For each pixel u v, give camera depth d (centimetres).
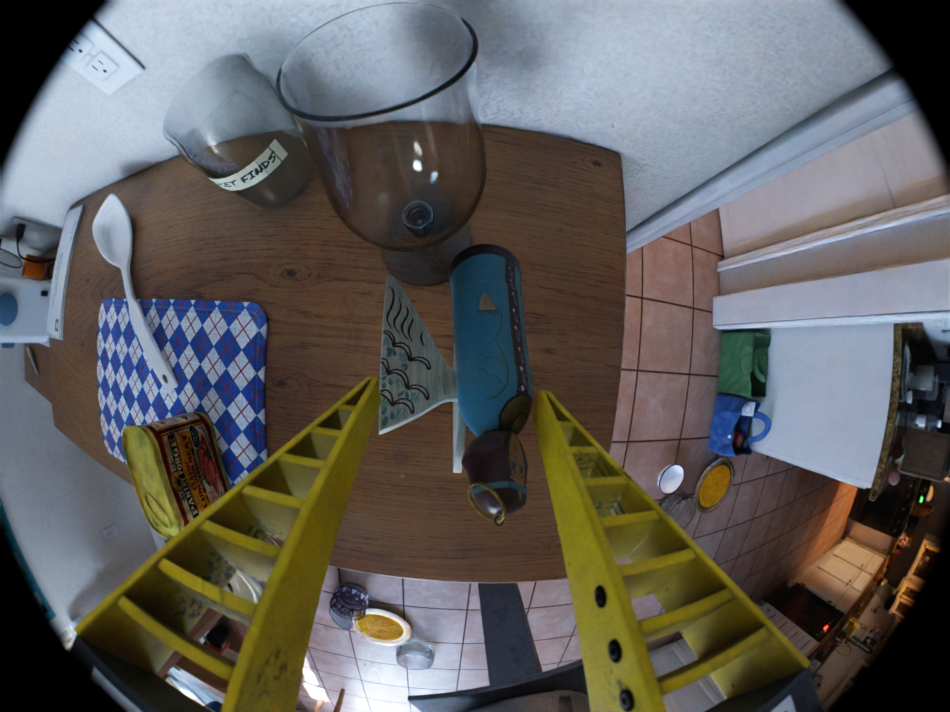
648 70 13.6
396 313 12.8
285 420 22.8
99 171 15.7
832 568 112.1
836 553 127.1
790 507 131.8
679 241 120.0
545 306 24.1
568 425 8.1
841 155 40.5
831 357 65.2
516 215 23.9
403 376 11.0
